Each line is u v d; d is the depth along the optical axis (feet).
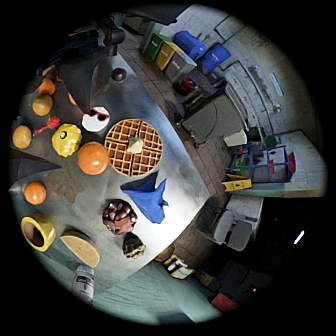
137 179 0.883
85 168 0.500
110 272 0.545
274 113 5.657
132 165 0.827
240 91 6.306
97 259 0.481
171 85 4.781
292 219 6.724
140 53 3.933
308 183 1.595
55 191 0.473
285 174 3.335
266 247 7.332
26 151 0.297
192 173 1.229
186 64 3.369
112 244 0.657
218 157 6.091
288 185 2.689
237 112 2.294
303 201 4.461
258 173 5.296
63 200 0.506
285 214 8.040
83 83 0.174
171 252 3.456
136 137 0.871
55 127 0.497
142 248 0.648
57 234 0.388
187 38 3.005
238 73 6.056
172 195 1.050
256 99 6.467
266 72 3.816
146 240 0.832
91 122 0.674
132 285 0.952
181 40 3.240
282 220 8.453
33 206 0.296
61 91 0.486
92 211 0.635
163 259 3.221
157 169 0.996
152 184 0.920
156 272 2.136
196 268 4.336
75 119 0.612
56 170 0.501
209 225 5.113
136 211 0.836
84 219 0.581
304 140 2.967
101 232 0.635
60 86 0.465
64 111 0.540
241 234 3.205
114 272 0.567
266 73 3.887
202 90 6.489
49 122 0.398
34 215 0.253
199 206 1.243
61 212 0.472
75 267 0.362
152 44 3.282
